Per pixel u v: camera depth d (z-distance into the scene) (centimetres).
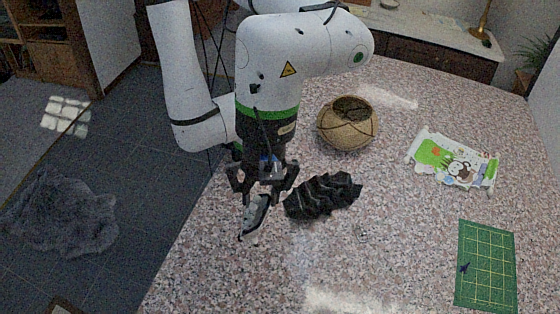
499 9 178.2
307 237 92.5
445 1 189.5
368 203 100.8
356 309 77.7
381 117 129.5
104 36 248.0
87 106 258.3
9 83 289.9
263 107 48.3
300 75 47.8
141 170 212.0
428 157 113.4
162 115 250.8
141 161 217.5
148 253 171.2
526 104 143.0
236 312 77.0
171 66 79.2
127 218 185.9
